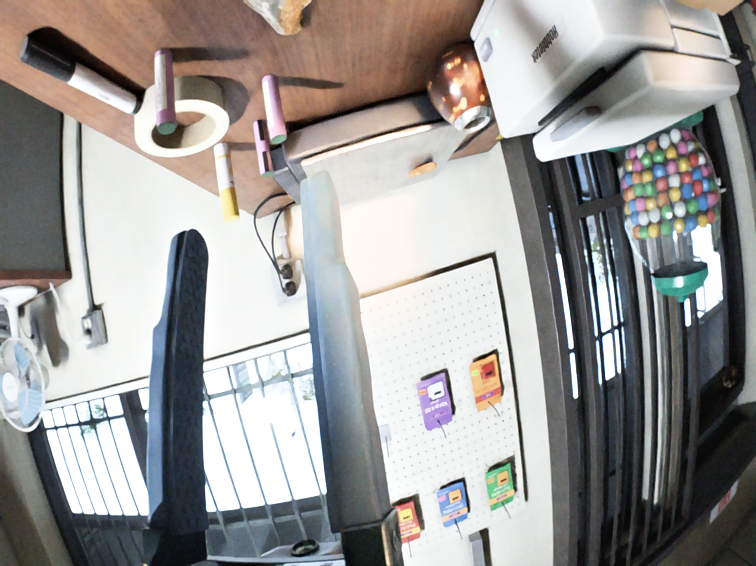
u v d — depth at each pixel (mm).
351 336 87
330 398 81
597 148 314
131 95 236
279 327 887
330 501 72
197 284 119
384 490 78
